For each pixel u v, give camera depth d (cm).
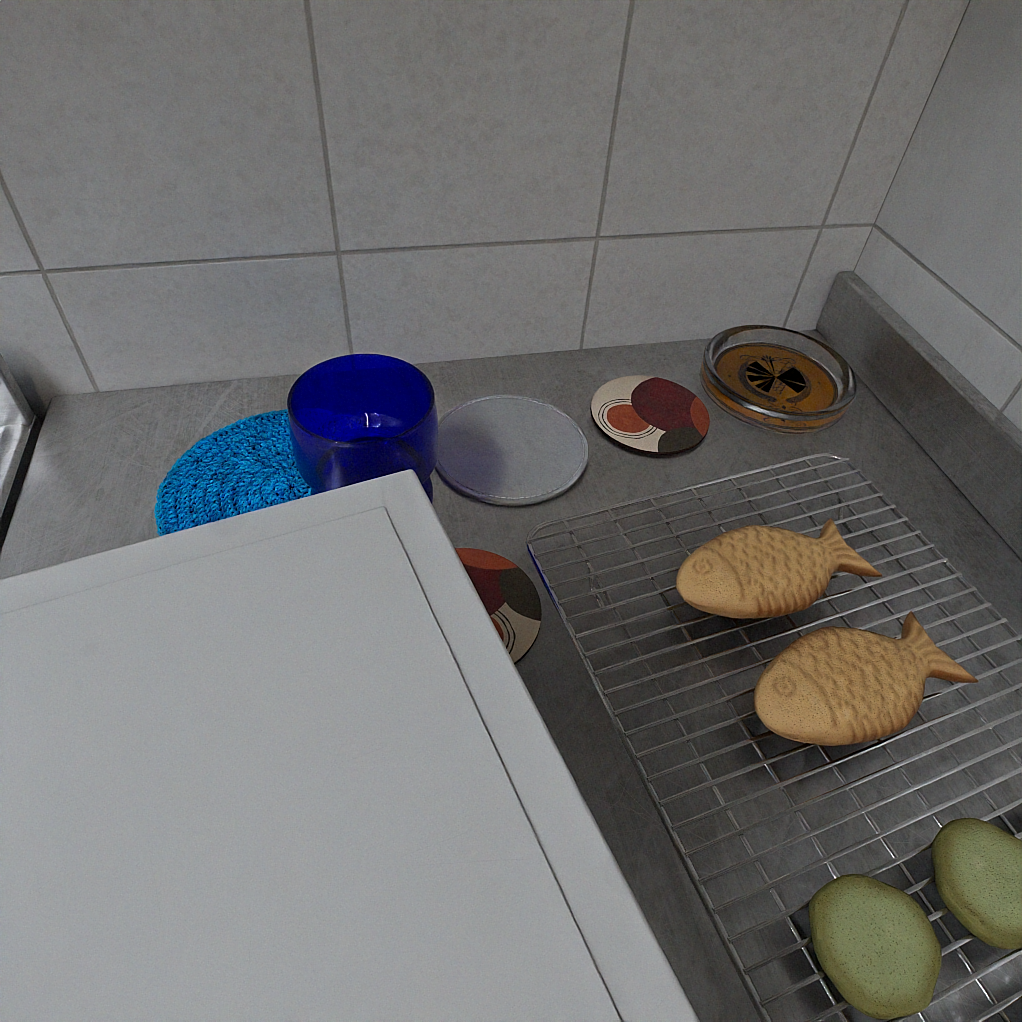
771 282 62.9
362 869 17.1
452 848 17.5
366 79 44.4
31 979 15.2
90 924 15.9
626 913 16.9
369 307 56.0
